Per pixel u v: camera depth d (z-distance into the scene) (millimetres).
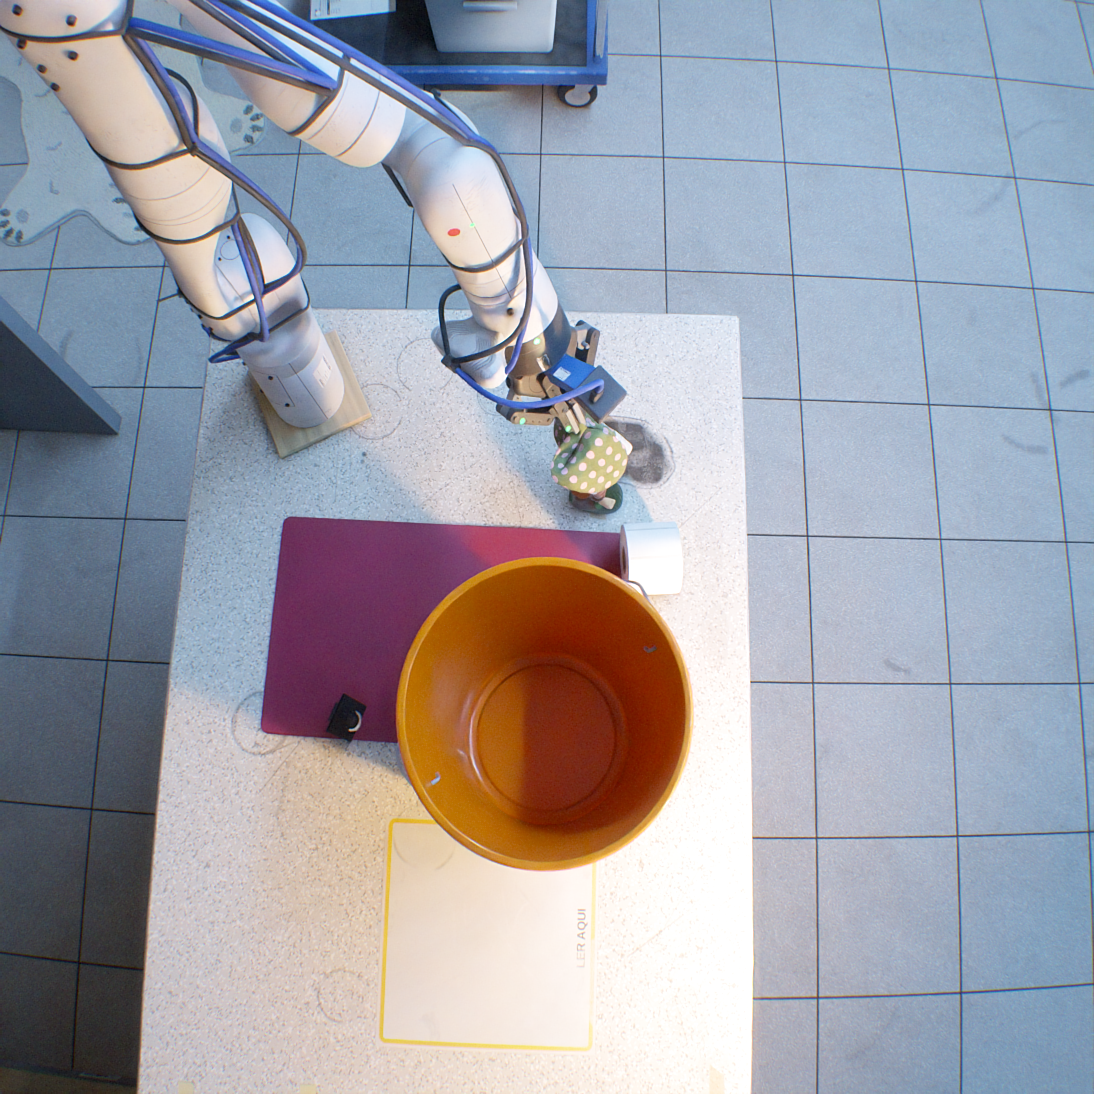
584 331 997
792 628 2141
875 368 2301
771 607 2155
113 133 681
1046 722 2075
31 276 2405
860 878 1998
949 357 2307
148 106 665
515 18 2233
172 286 2387
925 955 1953
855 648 2127
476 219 783
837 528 2199
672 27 2575
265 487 1243
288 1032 1070
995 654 2117
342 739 1159
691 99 2510
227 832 1131
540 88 2524
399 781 1145
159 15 2608
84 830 2045
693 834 1124
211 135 758
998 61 2544
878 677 2110
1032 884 1984
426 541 1219
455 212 767
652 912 1102
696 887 1108
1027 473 2227
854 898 1988
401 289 2372
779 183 2439
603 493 1165
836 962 1954
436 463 1248
